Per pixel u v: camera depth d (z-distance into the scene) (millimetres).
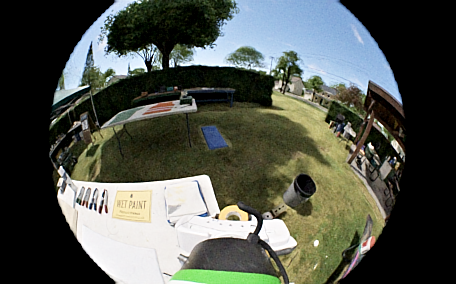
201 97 4090
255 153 1828
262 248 66
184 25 1972
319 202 946
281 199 1084
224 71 3761
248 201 1079
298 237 623
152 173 1227
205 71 3515
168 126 2390
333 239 383
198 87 3632
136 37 1500
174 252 183
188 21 1828
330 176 1280
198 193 381
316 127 3472
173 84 3378
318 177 1313
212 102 4365
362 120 2176
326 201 910
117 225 162
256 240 74
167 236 230
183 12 1351
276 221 145
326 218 700
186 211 313
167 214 288
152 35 1764
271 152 1884
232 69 3771
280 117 3671
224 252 55
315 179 1293
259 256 51
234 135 2256
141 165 1295
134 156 1384
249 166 1558
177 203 333
